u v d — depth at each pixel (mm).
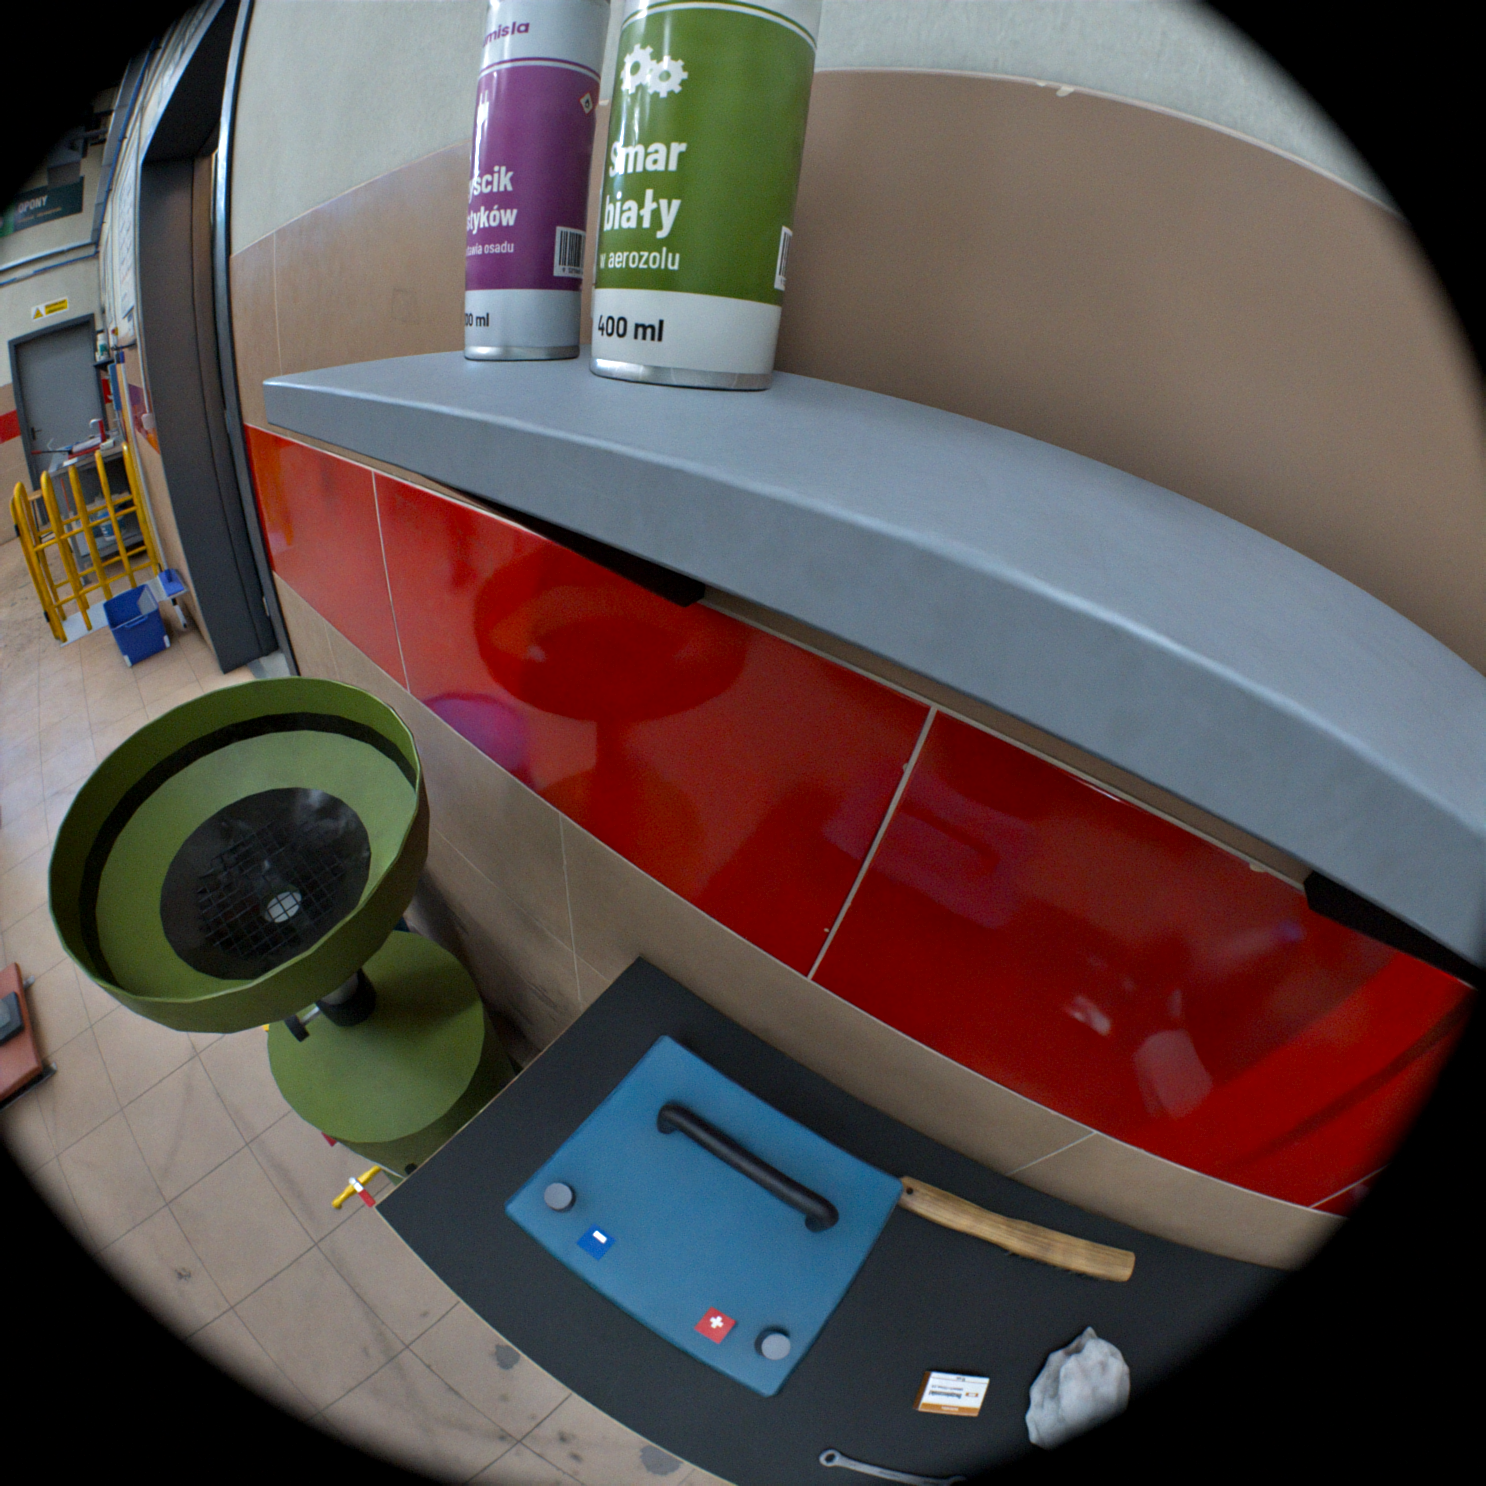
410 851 451
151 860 446
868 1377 267
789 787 384
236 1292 566
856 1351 290
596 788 528
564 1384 253
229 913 472
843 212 213
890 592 77
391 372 178
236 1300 549
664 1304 228
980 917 332
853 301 232
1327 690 54
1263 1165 239
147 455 2167
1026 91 142
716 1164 308
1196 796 60
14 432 3058
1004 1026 355
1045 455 171
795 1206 258
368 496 581
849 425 142
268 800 569
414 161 337
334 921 473
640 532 100
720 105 117
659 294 150
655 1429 226
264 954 435
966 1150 447
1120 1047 298
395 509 552
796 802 385
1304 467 146
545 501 111
